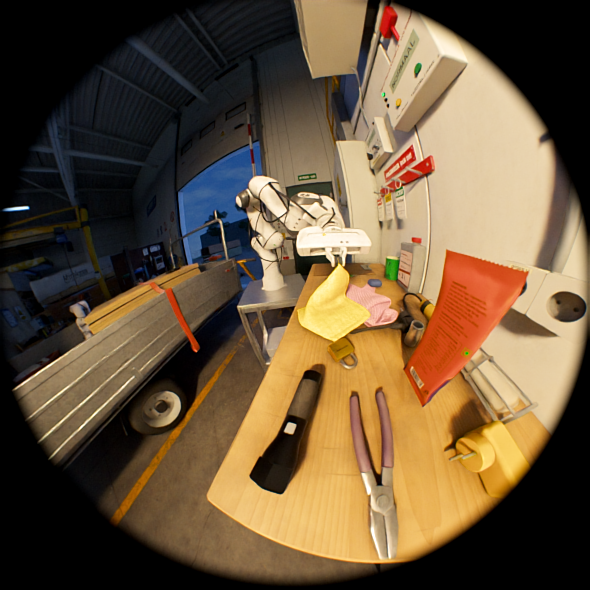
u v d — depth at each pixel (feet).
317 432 0.305
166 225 10.511
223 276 3.718
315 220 1.158
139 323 1.219
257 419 0.374
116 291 5.986
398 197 1.098
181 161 6.555
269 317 6.282
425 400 0.225
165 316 1.811
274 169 6.408
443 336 0.221
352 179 1.935
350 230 1.056
